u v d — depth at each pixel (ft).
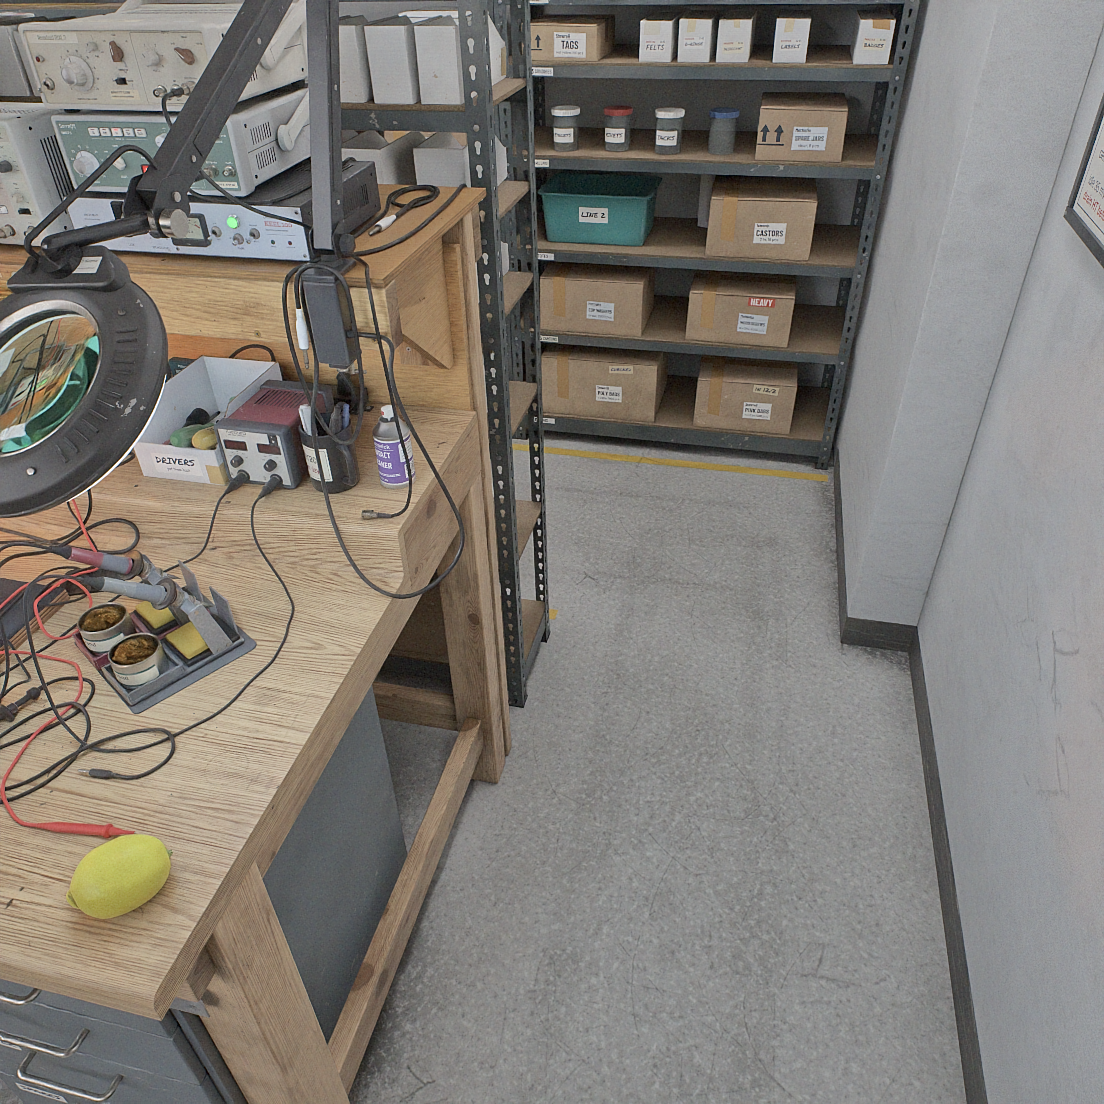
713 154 9.065
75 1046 3.540
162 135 3.576
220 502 4.403
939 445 6.760
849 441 9.468
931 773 6.662
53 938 2.824
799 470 10.627
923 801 6.686
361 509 4.320
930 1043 5.270
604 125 10.331
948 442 6.729
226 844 3.097
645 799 6.758
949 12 6.635
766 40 9.438
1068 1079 3.816
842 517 9.225
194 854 3.066
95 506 4.542
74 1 4.902
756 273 10.207
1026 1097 4.228
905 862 6.265
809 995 5.518
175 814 3.205
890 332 7.552
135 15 3.781
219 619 4.002
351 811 4.807
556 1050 5.285
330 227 3.588
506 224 9.756
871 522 7.310
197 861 3.043
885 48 7.993
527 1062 5.234
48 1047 3.536
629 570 9.098
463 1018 5.450
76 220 3.917
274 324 3.904
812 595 8.703
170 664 3.805
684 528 9.690
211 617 3.750
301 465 4.481
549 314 10.353
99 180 3.790
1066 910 4.048
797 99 8.809
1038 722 4.678
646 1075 5.161
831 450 10.997
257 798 3.256
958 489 6.943
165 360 2.430
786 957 5.720
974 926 5.288
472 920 5.979
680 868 6.266
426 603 7.199
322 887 4.550
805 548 9.340
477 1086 5.133
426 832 5.684
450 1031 5.389
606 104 10.190
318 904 4.527
